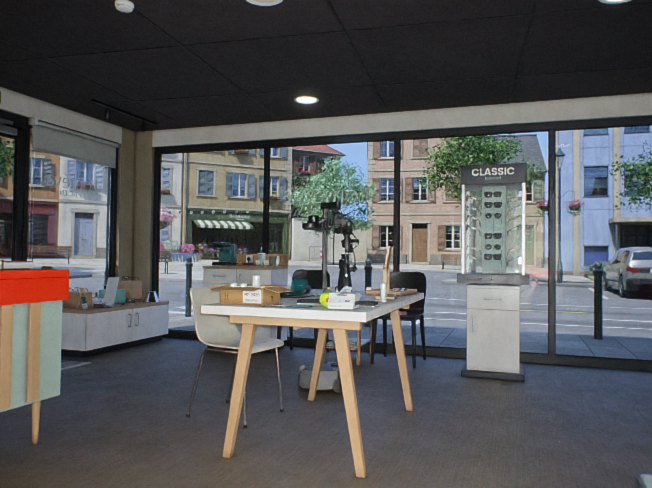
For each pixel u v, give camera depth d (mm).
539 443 2962
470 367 4654
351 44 3943
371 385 4264
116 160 6557
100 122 6242
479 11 3398
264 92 5120
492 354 4599
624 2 3257
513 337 4549
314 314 2408
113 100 5453
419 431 3142
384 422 3307
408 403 3571
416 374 4690
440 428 3203
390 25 3618
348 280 3652
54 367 2880
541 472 2557
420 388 4185
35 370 2742
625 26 3589
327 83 4839
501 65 4338
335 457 2717
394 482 2423
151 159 6723
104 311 5446
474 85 4845
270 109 5715
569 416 3482
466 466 2620
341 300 2451
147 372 4638
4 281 2574
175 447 2831
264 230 6244
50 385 2856
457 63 4305
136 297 6292
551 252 5248
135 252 6758
